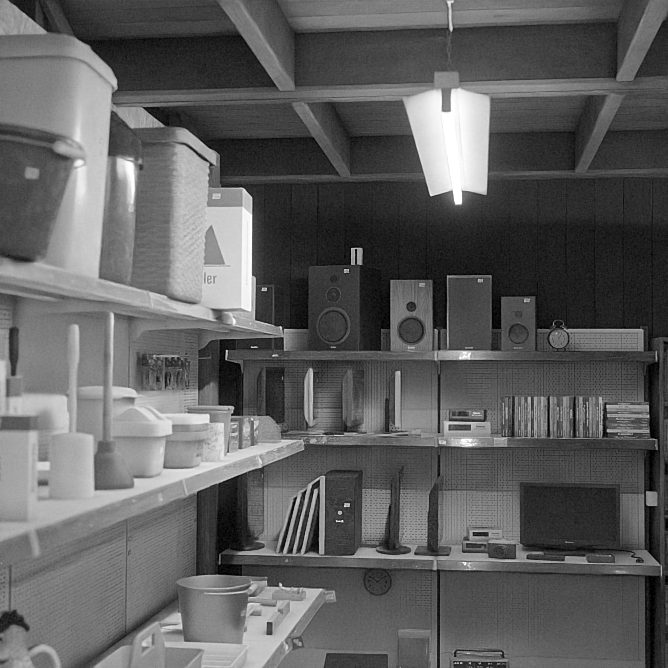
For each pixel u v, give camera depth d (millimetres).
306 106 4192
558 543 5240
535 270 5610
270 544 5504
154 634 3218
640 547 5405
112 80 2719
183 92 3990
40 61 2489
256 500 5419
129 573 4316
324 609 5589
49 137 2058
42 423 3228
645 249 5545
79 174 2545
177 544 4978
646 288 5537
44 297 2885
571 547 5278
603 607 5416
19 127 2012
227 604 3679
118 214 2919
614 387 5450
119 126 2933
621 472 5430
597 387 5460
